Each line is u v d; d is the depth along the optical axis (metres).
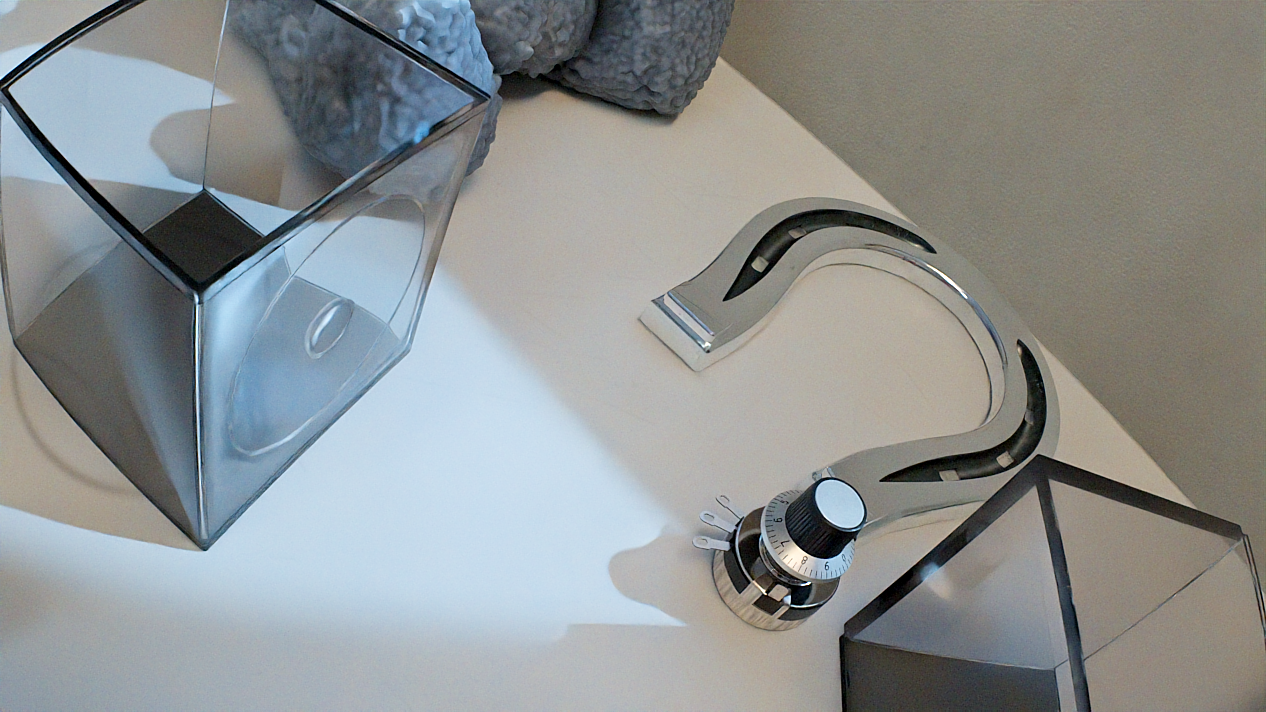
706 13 0.308
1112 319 0.490
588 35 0.307
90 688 0.132
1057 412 0.302
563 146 0.303
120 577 0.152
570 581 0.198
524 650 0.183
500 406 0.222
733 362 0.267
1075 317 0.505
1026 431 0.295
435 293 0.238
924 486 0.249
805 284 0.306
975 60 0.488
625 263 0.276
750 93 0.382
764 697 0.198
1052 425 0.296
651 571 0.209
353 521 0.186
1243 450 0.456
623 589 0.203
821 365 0.282
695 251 0.294
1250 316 0.430
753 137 0.358
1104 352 0.500
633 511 0.218
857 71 0.538
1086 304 0.498
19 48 0.225
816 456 0.255
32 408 0.163
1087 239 0.483
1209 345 0.453
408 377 0.216
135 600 0.151
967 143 0.511
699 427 0.245
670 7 0.302
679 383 0.252
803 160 0.362
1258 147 0.394
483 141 0.249
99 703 0.131
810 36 0.549
